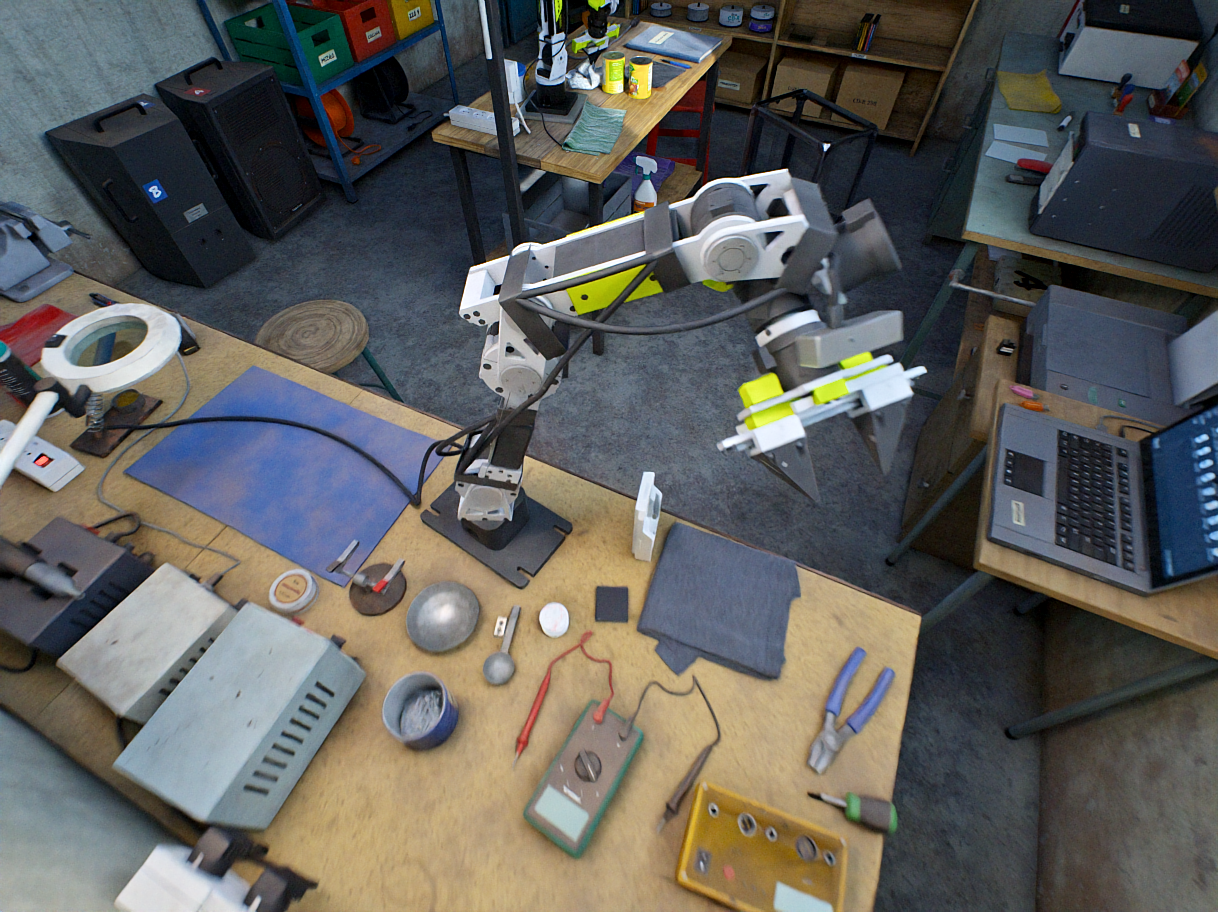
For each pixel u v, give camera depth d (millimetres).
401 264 2661
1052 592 943
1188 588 937
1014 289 2161
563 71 1822
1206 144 1304
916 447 2015
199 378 1092
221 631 730
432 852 648
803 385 503
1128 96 1837
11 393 983
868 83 3087
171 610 720
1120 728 1219
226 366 1111
